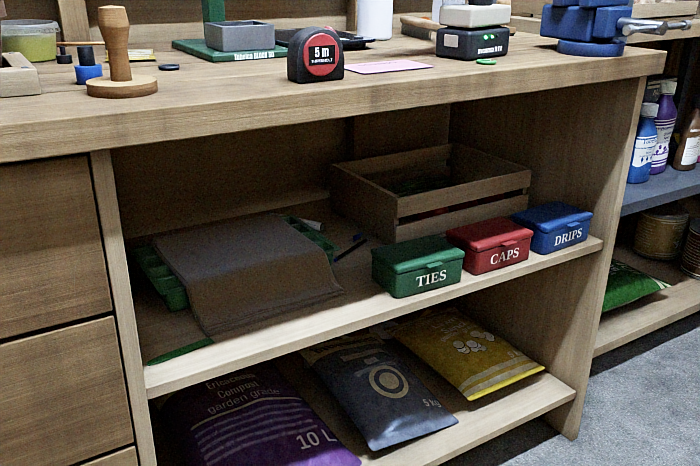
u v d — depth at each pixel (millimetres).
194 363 901
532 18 1483
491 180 1326
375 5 1204
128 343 800
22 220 683
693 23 1393
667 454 1475
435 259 1081
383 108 846
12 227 680
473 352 1460
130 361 811
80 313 753
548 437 1521
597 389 1692
